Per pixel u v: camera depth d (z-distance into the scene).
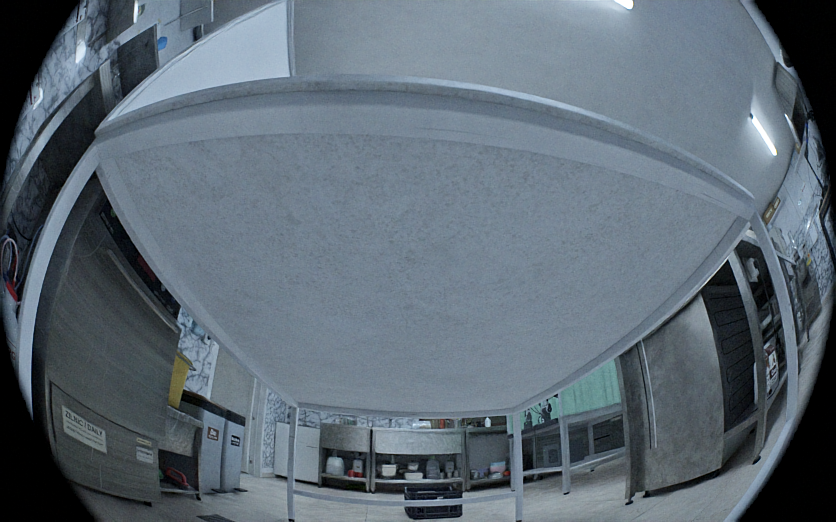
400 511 1.811
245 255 0.480
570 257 0.484
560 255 0.480
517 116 0.275
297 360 0.889
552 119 0.284
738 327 0.731
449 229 0.434
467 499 1.230
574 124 0.287
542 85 1.742
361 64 1.671
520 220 0.419
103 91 0.288
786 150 1.207
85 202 0.396
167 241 0.449
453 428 3.575
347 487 3.359
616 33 1.321
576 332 0.734
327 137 0.319
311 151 0.332
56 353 0.203
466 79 1.755
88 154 0.215
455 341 0.740
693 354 0.809
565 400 2.145
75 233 0.328
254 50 0.769
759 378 0.359
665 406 0.887
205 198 0.377
